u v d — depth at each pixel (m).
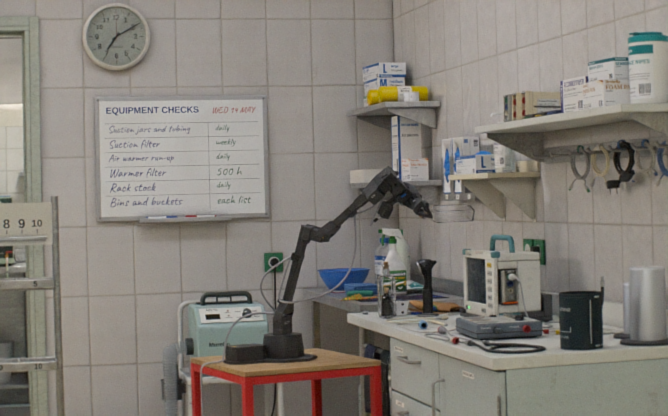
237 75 6.278
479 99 5.333
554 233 4.635
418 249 6.134
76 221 6.086
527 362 3.490
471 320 3.992
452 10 5.623
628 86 3.758
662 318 3.629
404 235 6.340
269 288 6.275
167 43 6.210
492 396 3.523
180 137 6.190
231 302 6.037
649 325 3.617
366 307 5.304
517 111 4.539
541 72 4.722
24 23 6.054
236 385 6.222
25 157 6.103
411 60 6.185
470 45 5.420
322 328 6.324
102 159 6.106
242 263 6.251
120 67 6.117
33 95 6.052
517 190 4.783
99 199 6.098
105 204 6.101
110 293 6.108
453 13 5.612
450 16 5.649
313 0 6.374
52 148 6.074
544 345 3.705
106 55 6.122
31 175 6.038
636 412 3.555
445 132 5.740
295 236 6.312
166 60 6.206
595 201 4.312
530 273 4.365
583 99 3.893
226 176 6.231
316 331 6.214
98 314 6.093
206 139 6.217
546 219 4.701
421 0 6.024
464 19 5.482
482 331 3.876
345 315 6.352
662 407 3.573
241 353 4.476
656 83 3.639
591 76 3.879
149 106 6.163
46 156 6.067
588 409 3.524
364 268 6.222
